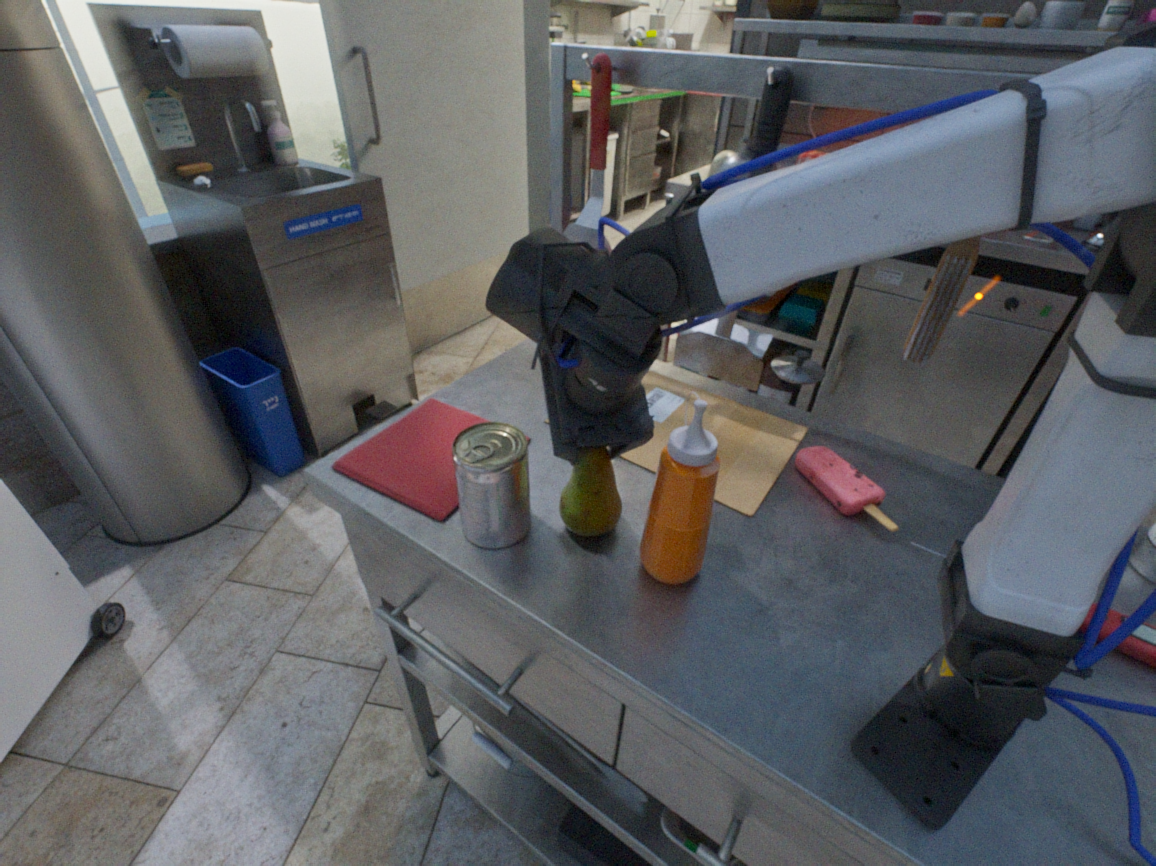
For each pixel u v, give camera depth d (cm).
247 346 184.2
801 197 27.2
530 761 76.1
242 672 133.4
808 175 27.0
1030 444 32.1
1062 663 34.6
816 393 219.5
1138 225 25.2
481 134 246.4
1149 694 46.6
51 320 123.5
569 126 77.8
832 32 160.6
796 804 41.0
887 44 161.6
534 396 80.2
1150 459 27.4
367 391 201.3
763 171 60.9
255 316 170.0
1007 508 33.3
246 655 136.9
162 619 144.0
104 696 127.6
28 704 118.6
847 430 76.1
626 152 419.0
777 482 66.8
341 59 184.5
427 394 234.1
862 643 49.5
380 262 186.2
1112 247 27.1
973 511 63.9
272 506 178.2
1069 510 30.3
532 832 99.1
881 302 160.6
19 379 130.1
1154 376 24.9
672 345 278.0
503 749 97.9
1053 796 40.0
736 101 214.9
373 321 192.4
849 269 161.7
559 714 58.0
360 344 191.3
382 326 196.5
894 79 54.5
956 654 37.5
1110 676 47.8
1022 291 140.9
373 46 191.9
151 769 115.8
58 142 113.8
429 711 103.2
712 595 53.2
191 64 146.9
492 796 103.5
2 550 113.3
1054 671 35.1
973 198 24.6
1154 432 26.6
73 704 125.9
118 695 127.9
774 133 58.7
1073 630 33.2
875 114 192.5
